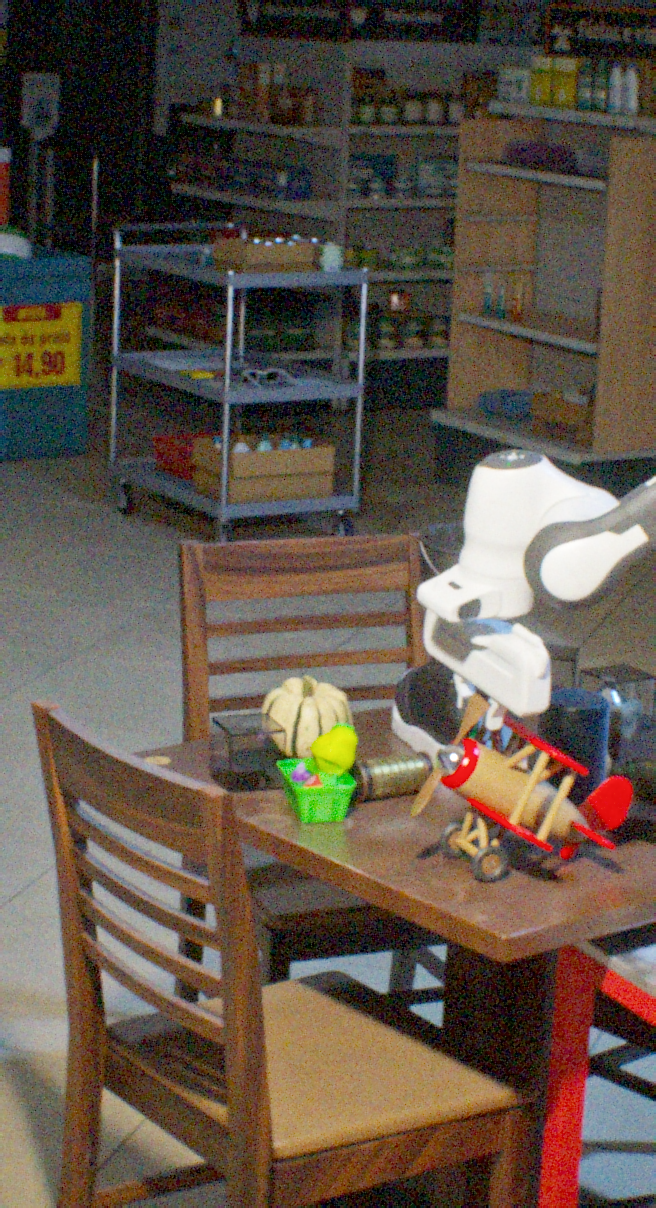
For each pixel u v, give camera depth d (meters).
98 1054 3.245
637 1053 3.850
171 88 14.845
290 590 4.082
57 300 9.337
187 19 14.796
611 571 2.768
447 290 11.315
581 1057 3.085
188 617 3.997
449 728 3.393
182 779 2.854
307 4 10.550
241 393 7.836
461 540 3.481
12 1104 4.084
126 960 4.711
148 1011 4.482
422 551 3.414
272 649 6.923
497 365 9.338
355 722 3.614
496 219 9.171
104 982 4.603
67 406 9.456
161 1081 3.153
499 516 2.852
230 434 8.657
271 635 7.068
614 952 2.979
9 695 6.388
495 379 9.348
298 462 8.054
